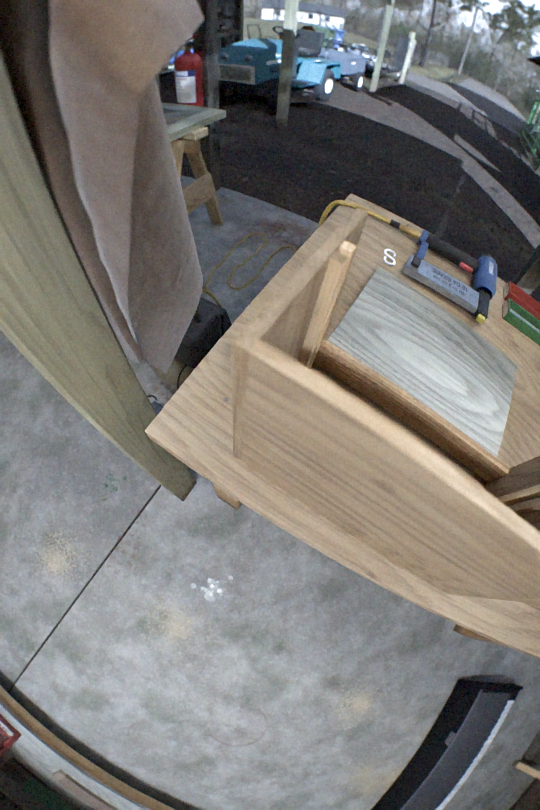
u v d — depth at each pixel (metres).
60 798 0.411
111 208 0.174
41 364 0.282
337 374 0.488
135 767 0.680
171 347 0.431
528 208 2.447
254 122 2.695
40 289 0.236
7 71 0.096
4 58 0.092
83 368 0.343
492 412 0.460
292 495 0.417
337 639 0.964
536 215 2.406
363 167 2.313
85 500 1.175
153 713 0.819
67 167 0.188
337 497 0.310
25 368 1.420
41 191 0.182
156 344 0.392
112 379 0.406
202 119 1.086
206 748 0.753
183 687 0.880
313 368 0.502
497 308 0.596
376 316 0.534
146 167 0.232
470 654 0.873
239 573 1.080
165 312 0.382
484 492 0.161
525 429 0.472
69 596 1.008
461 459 0.430
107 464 1.240
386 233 0.677
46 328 0.265
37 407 1.336
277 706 0.847
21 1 0.063
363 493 0.259
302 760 0.718
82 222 0.230
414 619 0.977
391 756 0.684
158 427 0.472
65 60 0.086
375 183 2.188
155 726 0.791
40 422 1.306
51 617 0.962
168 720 0.808
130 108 0.103
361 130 2.789
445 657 0.885
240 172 2.157
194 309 0.452
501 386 0.481
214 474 0.445
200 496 1.199
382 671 0.890
